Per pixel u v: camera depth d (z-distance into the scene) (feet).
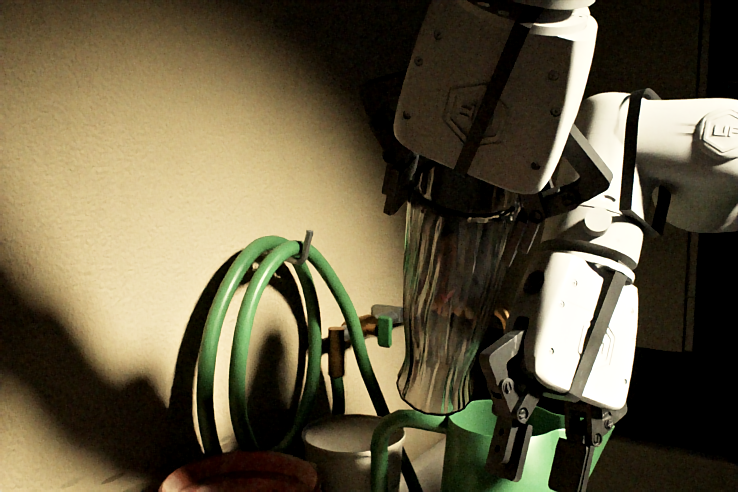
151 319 2.184
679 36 3.798
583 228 1.684
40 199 1.841
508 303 4.447
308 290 2.739
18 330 1.810
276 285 2.702
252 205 2.556
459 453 2.106
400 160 1.497
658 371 7.132
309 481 2.154
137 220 2.115
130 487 2.153
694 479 3.780
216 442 2.251
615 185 1.703
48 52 1.836
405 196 1.597
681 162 1.658
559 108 1.217
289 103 2.704
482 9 1.145
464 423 2.345
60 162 1.885
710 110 1.660
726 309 6.753
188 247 2.299
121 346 2.092
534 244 4.325
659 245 3.938
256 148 2.556
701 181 1.650
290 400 2.821
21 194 1.796
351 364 3.199
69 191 1.913
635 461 3.941
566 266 1.642
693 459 3.782
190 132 2.277
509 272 4.427
